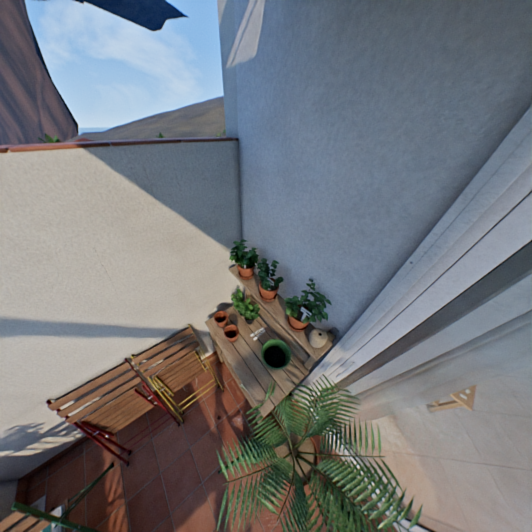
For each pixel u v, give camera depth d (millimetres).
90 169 540
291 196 671
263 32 485
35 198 500
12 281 569
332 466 840
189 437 1404
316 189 571
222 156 778
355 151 434
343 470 785
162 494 1163
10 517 636
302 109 494
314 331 728
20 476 1123
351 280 607
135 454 1311
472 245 362
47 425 1021
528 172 272
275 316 864
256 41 513
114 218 659
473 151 286
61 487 1159
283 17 428
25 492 1122
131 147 572
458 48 255
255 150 721
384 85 340
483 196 280
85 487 1088
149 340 1166
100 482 1189
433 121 309
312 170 554
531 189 277
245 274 1021
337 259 619
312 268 742
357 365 822
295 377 1035
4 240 506
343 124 429
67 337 800
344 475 755
